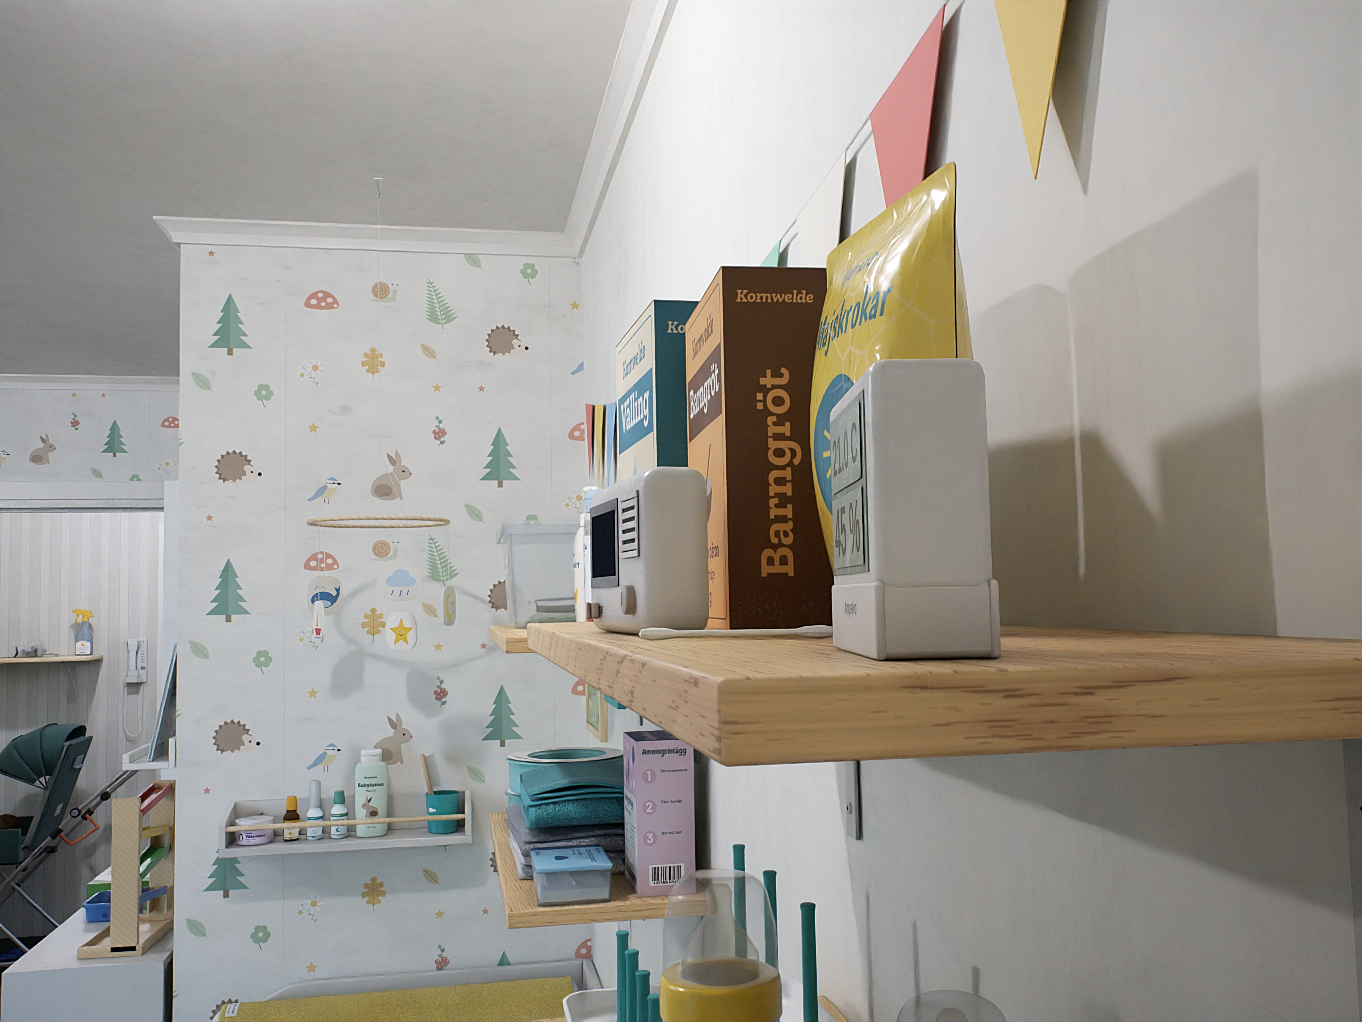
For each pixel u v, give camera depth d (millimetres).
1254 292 412
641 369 775
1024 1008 582
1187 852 452
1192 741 259
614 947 2078
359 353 2427
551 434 2488
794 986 854
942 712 249
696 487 500
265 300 2400
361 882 2355
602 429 2201
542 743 2440
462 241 2462
